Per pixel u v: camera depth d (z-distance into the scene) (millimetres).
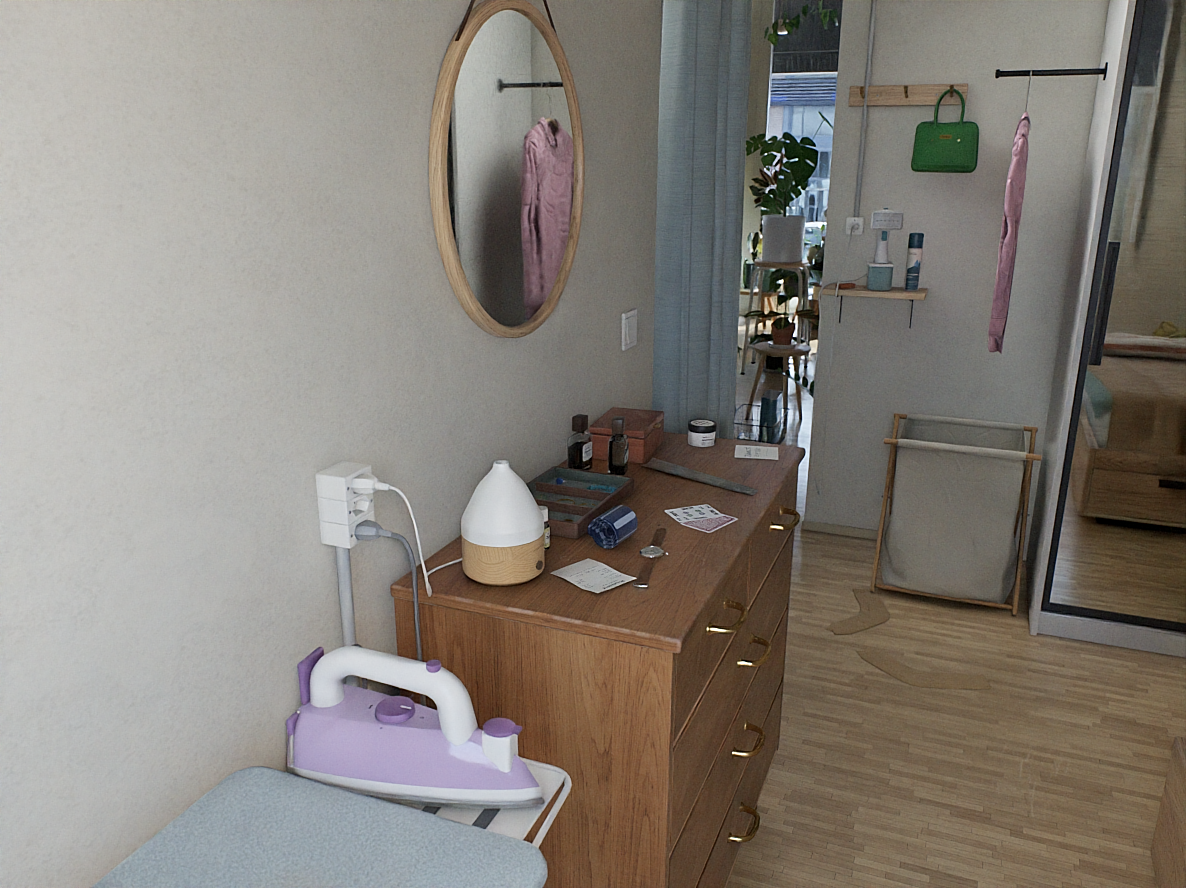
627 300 2300
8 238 831
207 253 1044
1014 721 2685
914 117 3453
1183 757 1952
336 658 1052
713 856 1710
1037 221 3397
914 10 3361
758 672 1924
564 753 1400
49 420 888
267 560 1195
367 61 1265
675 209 2422
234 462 1120
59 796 947
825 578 3575
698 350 2520
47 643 914
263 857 922
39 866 934
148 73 946
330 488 1260
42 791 928
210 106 1024
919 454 3280
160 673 1051
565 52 1823
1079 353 2880
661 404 2584
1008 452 3153
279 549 1214
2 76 809
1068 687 2855
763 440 4984
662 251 2486
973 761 2509
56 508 906
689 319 2478
